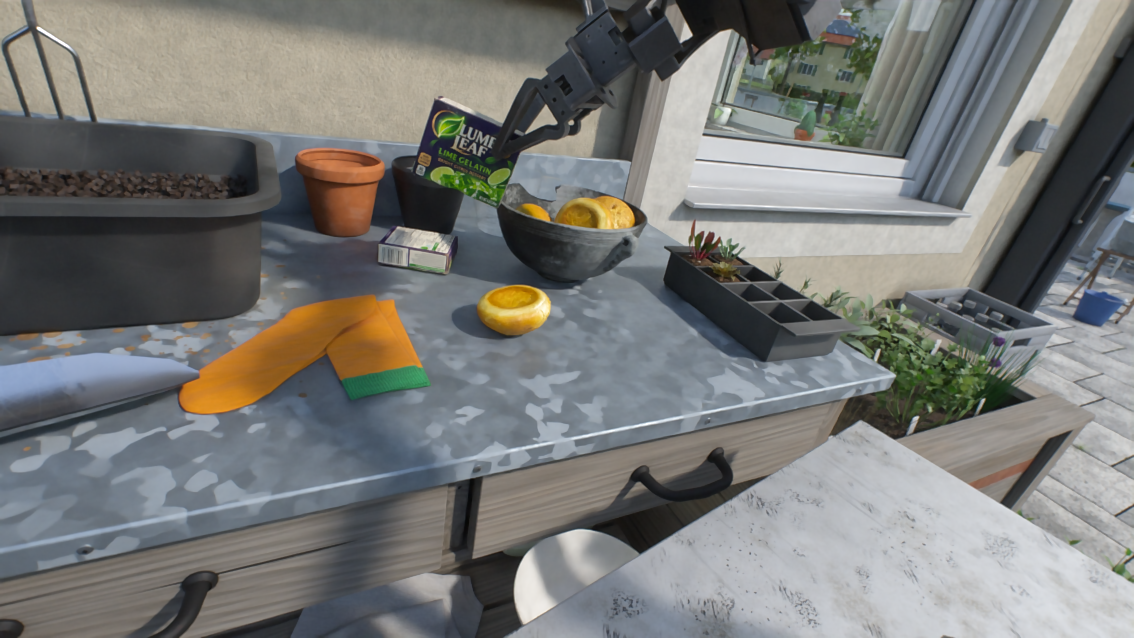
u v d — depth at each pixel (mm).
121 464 328
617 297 683
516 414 436
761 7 364
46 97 631
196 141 603
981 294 1754
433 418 415
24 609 314
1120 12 1482
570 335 572
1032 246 1789
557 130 438
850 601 331
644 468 519
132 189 528
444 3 762
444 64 801
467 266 691
